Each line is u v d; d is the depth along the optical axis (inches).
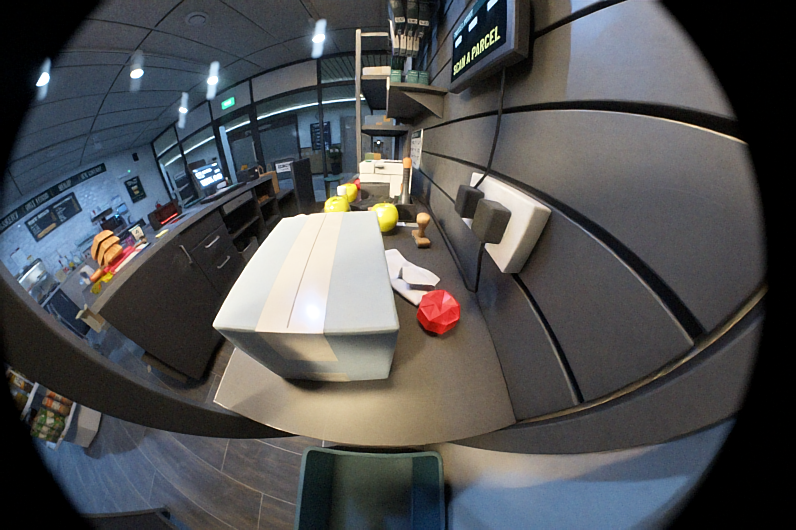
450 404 6.05
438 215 19.47
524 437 3.40
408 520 7.84
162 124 41.63
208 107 53.83
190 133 61.81
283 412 5.49
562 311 3.99
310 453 10.39
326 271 5.24
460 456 8.71
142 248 16.05
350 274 5.17
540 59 2.07
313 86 60.70
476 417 5.39
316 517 6.25
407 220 19.22
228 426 3.86
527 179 5.49
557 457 2.22
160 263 19.02
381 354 4.80
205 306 32.07
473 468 6.59
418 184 30.55
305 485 7.60
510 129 5.65
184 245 25.33
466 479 6.60
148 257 16.07
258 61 37.26
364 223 7.80
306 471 8.68
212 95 48.35
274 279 4.92
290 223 8.02
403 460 14.99
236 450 18.05
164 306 19.66
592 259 2.88
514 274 7.25
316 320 3.90
